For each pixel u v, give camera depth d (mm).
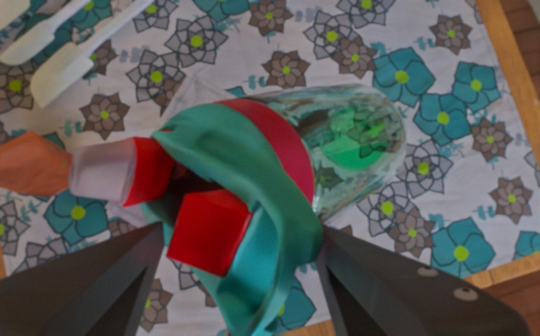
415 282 90
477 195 568
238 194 140
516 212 568
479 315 75
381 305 90
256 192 132
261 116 158
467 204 566
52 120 556
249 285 151
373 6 609
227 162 141
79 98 563
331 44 595
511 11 1483
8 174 380
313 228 123
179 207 172
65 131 554
